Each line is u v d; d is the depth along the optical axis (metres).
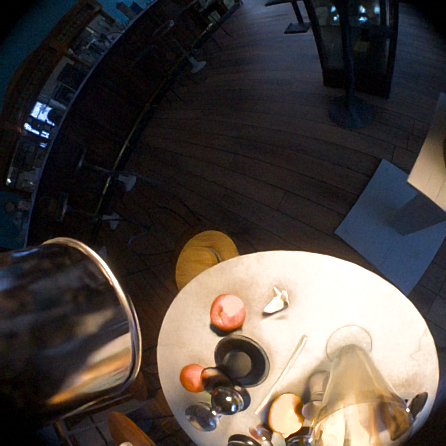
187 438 0.953
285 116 1.156
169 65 2.053
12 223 2.784
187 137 1.682
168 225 1.546
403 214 0.531
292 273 0.270
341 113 0.898
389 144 0.747
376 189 0.761
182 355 0.342
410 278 0.582
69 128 1.560
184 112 1.835
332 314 0.221
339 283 0.228
